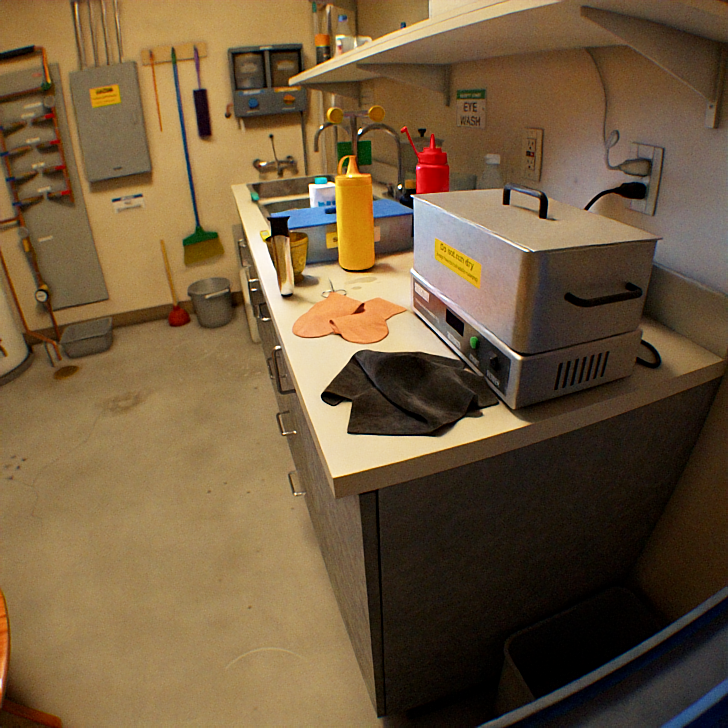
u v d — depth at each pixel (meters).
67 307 2.702
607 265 0.447
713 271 0.590
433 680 0.801
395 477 0.463
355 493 0.457
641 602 0.826
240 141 2.592
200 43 2.233
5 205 2.286
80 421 1.981
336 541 0.776
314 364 0.623
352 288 0.851
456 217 0.540
